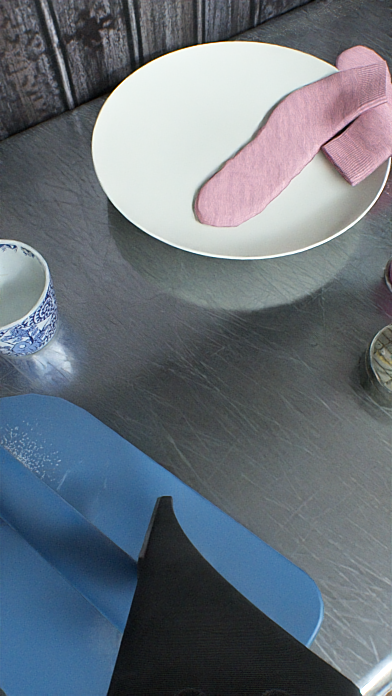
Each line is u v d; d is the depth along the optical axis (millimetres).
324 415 392
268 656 68
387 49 581
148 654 69
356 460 377
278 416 392
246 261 455
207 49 524
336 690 62
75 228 473
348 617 332
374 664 321
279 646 71
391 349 384
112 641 150
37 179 500
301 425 389
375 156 453
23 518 137
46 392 402
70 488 180
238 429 388
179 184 484
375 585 340
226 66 530
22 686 145
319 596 154
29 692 144
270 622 78
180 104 523
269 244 438
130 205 448
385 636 327
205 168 493
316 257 456
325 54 578
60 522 135
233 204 462
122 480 181
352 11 612
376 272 449
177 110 521
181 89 525
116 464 185
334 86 497
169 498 151
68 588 160
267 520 359
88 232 471
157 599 85
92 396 400
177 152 502
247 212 458
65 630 153
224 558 162
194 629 75
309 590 155
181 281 447
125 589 123
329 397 398
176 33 566
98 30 511
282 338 421
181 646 71
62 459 187
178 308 435
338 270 450
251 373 408
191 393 401
